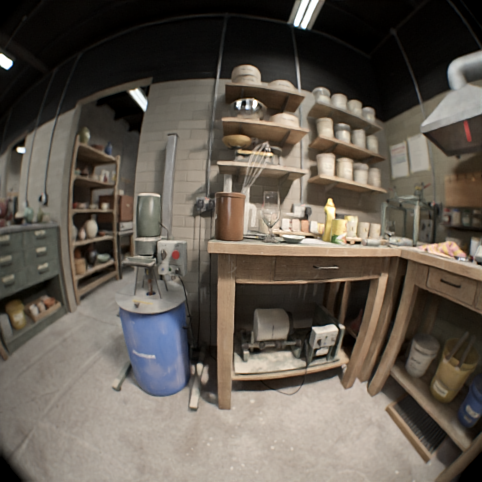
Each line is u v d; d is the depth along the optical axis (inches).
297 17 29.61
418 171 36.68
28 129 37.20
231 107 39.12
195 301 51.13
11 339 15.57
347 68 46.28
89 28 27.94
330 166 42.34
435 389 12.76
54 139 41.14
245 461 17.59
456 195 22.13
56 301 44.02
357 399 27.63
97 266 76.65
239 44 43.61
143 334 27.82
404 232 41.92
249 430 24.64
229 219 25.22
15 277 22.52
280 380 38.91
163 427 22.42
